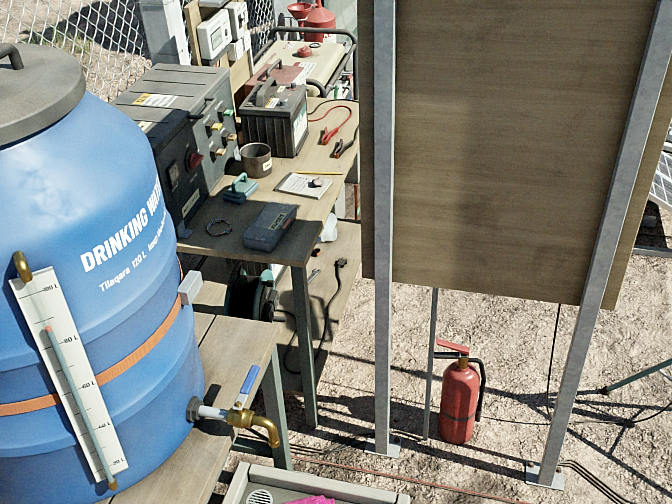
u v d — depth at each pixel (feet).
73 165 3.167
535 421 7.251
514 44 4.210
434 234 5.240
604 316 8.495
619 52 4.088
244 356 5.032
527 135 4.553
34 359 3.287
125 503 4.099
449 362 7.975
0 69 3.306
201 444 4.416
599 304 5.136
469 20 4.189
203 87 6.456
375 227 5.217
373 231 5.370
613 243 4.784
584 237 4.926
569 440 7.044
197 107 6.209
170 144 5.808
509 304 8.740
